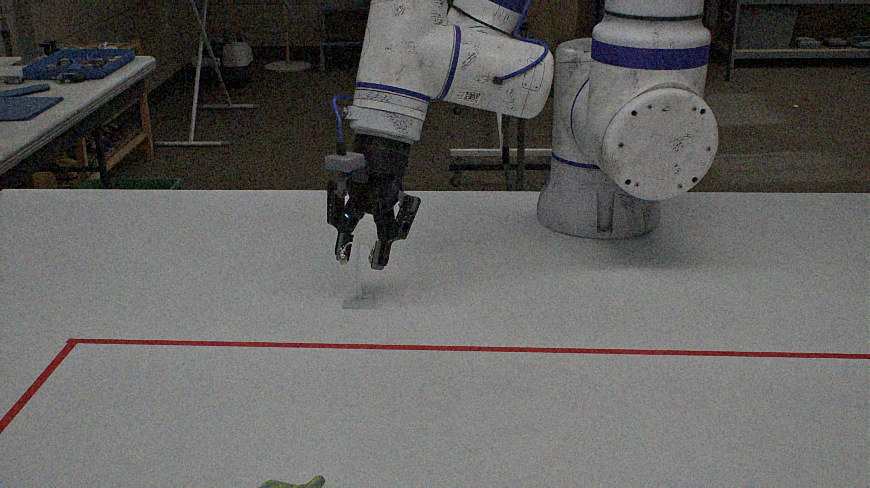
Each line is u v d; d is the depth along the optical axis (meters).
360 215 1.293
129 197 1.716
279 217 1.611
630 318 1.244
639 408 1.041
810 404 1.044
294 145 5.025
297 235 1.533
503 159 4.306
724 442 0.979
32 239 1.530
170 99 6.030
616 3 1.263
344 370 1.126
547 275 1.375
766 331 1.205
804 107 5.647
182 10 6.445
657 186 1.297
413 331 1.217
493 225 1.564
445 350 1.168
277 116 5.598
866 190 4.247
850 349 1.159
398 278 1.371
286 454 0.968
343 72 6.731
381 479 0.928
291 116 5.594
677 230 1.533
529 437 0.992
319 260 1.436
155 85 5.882
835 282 1.340
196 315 1.267
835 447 0.968
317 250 1.473
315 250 1.473
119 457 0.967
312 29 7.092
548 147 4.934
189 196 1.717
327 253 1.461
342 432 1.004
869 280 1.345
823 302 1.281
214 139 5.152
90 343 1.197
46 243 1.513
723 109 5.626
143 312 1.278
